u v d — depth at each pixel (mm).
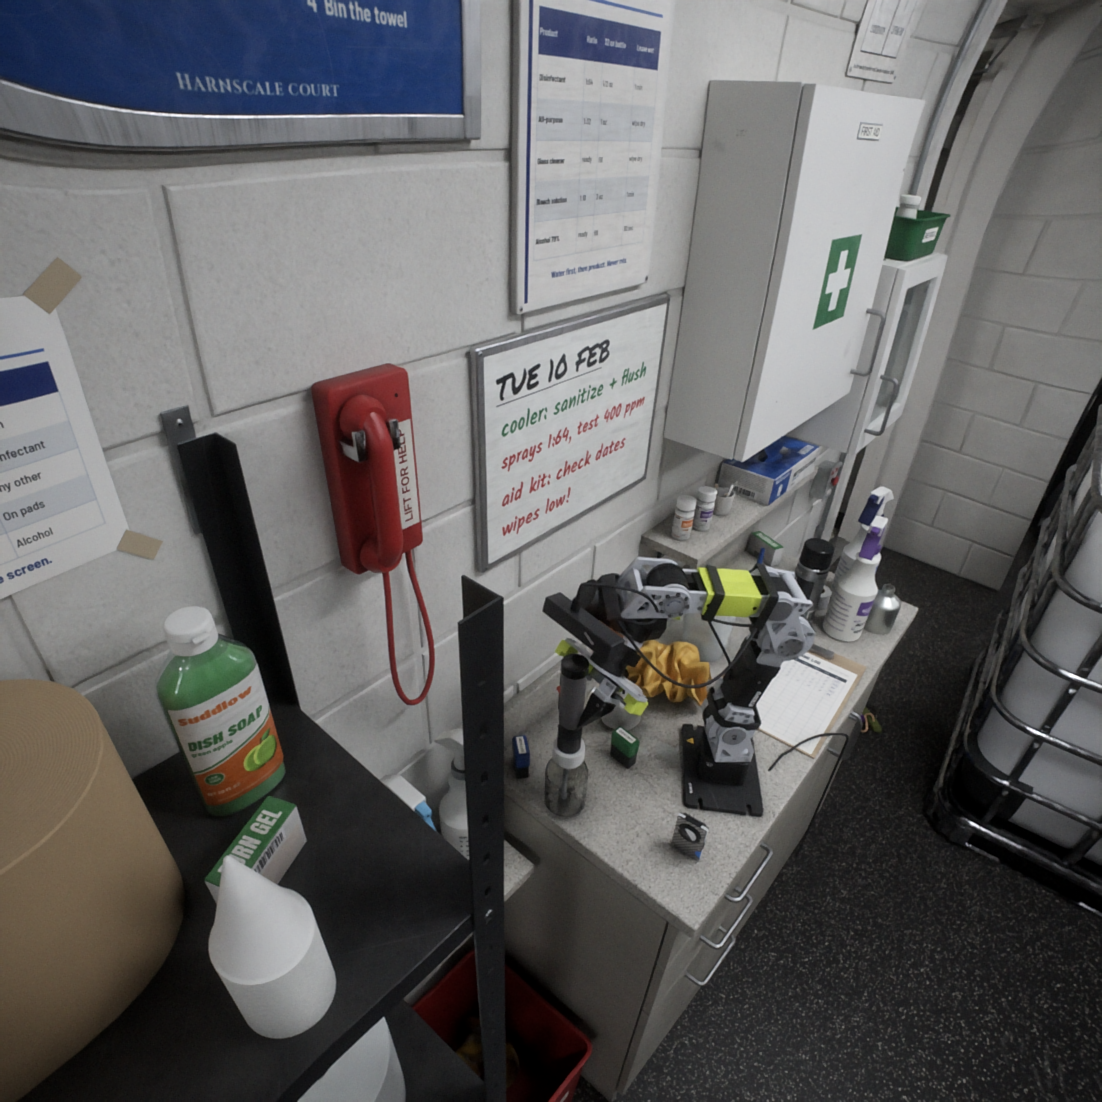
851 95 933
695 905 988
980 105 2489
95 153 453
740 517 1406
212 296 554
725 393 1126
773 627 978
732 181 974
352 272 644
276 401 643
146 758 682
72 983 444
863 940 1813
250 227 554
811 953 1786
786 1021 1638
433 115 622
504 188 740
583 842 1071
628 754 1167
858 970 1743
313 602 771
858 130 996
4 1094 454
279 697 770
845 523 3559
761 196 956
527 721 1244
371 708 923
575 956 1261
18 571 519
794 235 966
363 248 642
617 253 913
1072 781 1776
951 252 2723
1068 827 1840
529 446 933
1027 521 3010
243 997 441
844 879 1974
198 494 609
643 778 1176
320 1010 488
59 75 426
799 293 1059
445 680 1028
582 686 958
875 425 1602
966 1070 1579
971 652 2850
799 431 1623
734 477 1477
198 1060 467
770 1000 1682
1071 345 2630
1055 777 1800
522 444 920
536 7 655
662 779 1176
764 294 1015
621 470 1152
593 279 897
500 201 744
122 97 446
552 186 775
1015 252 2627
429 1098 929
